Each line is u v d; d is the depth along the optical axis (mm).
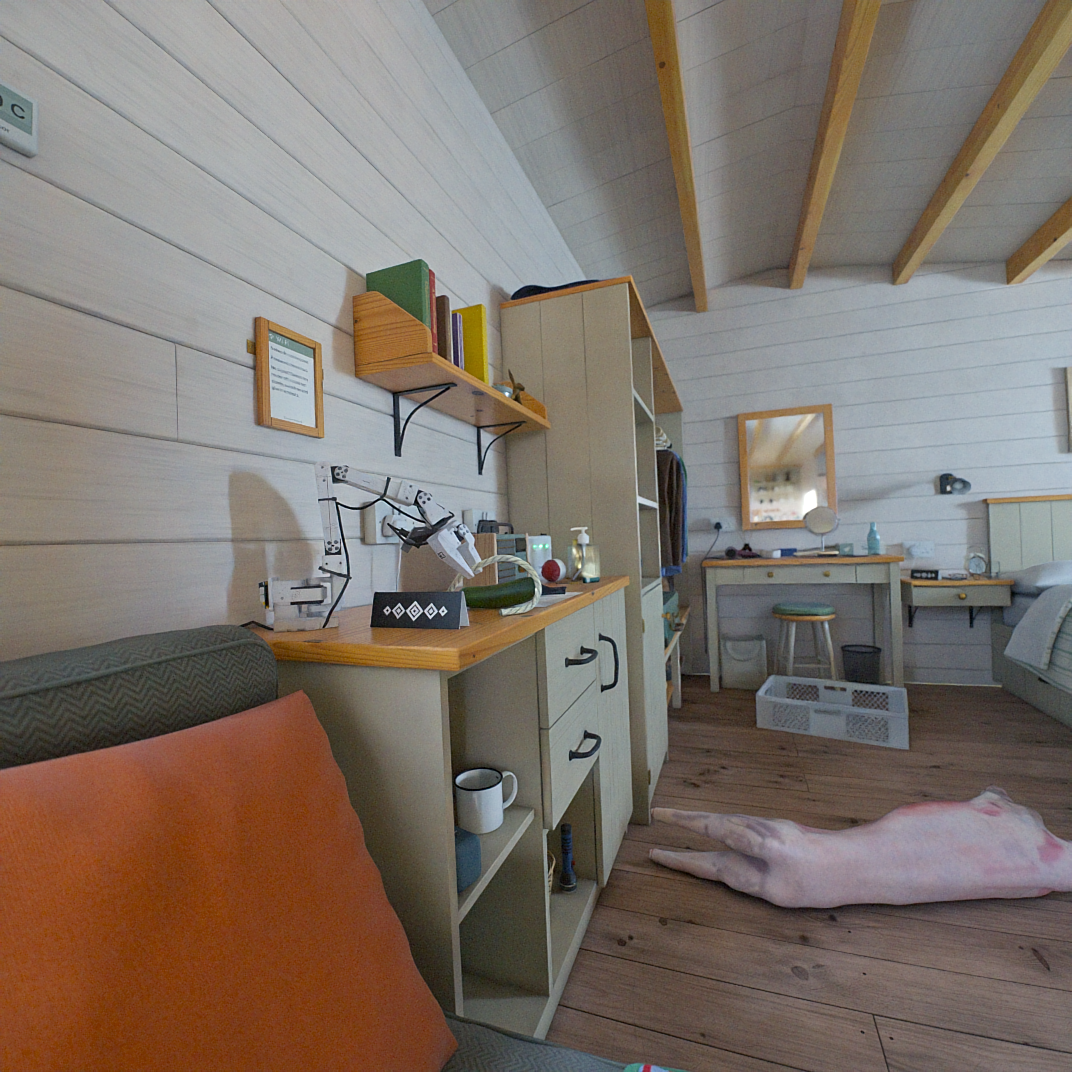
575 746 1052
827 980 1014
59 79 584
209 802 386
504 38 1512
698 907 1246
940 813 1253
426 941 632
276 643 695
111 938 292
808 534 3128
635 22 1524
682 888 1318
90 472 611
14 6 542
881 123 1960
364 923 446
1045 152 1974
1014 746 2031
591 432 1667
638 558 1619
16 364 546
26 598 548
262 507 844
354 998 397
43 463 567
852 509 3043
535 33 1511
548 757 912
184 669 491
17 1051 240
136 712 441
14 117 531
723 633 3217
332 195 1022
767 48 1675
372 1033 394
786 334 3155
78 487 599
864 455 3017
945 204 2198
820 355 3091
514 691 931
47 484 570
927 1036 881
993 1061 827
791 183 2380
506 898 942
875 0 1381
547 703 912
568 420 1693
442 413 1397
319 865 434
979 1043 860
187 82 737
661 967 1074
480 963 963
